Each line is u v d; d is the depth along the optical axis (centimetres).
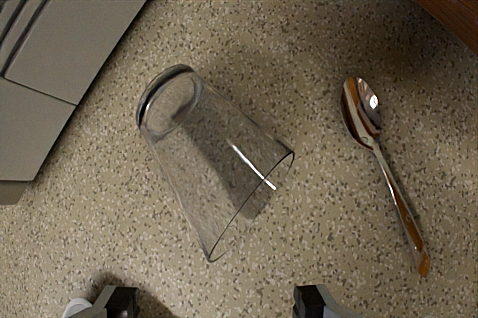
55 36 18.3
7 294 23.5
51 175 24.6
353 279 20.8
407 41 22.8
